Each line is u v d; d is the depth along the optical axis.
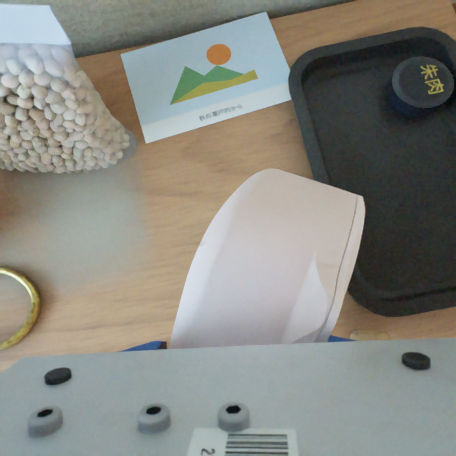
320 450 0.066
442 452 0.065
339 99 0.362
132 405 0.083
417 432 0.070
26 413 0.083
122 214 0.345
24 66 0.255
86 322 0.323
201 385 0.090
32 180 0.358
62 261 0.337
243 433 0.071
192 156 0.358
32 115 0.273
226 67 0.380
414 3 0.389
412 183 0.338
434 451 0.065
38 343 0.320
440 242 0.324
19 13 0.216
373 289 0.315
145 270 0.332
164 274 0.330
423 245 0.323
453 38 0.377
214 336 0.141
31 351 0.319
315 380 0.089
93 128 0.305
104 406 0.083
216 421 0.075
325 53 0.353
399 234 0.327
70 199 0.351
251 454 0.065
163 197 0.348
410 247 0.323
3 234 0.346
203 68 0.381
